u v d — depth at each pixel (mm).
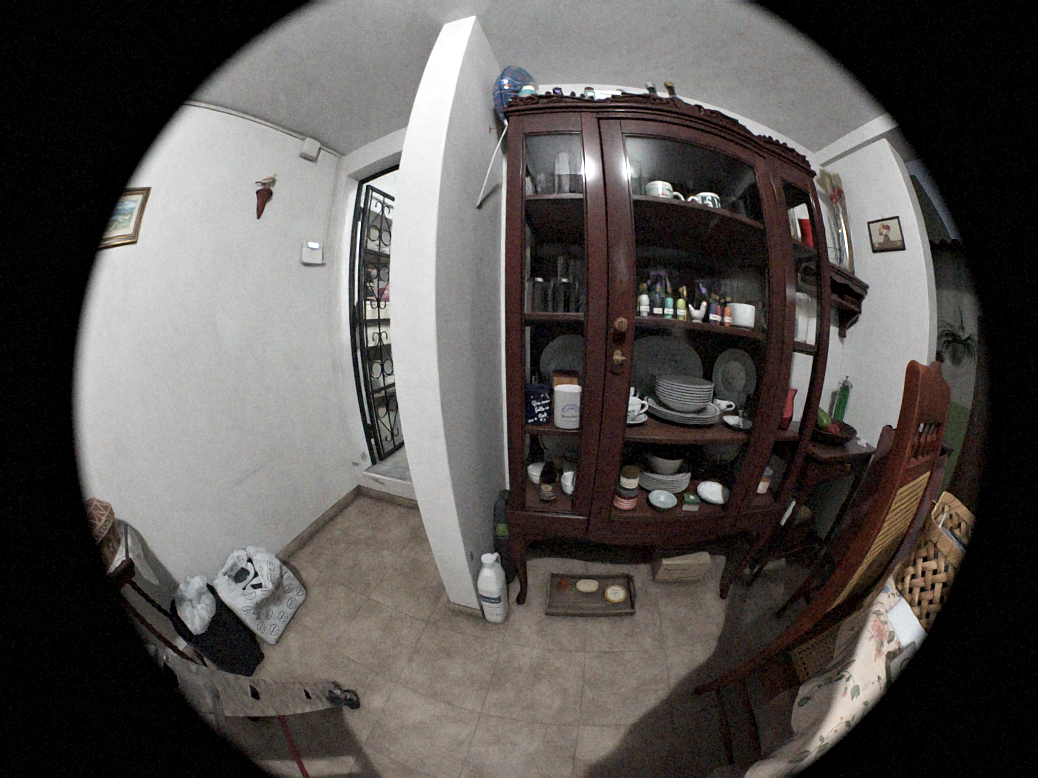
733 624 590
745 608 639
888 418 383
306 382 1083
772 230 377
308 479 1079
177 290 265
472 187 560
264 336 782
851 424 631
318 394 1175
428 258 460
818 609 169
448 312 549
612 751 238
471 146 492
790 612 501
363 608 722
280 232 707
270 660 281
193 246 271
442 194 430
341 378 1279
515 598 897
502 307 951
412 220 439
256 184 439
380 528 1225
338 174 900
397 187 417
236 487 618
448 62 267
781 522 781
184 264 259
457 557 691
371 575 905
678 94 488
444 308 529
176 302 276
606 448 614
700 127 311
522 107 380
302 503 1012
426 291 481
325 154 730
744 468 562
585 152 421
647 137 372
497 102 479
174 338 303
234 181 313
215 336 512
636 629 705
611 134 388
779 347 464
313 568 832
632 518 652
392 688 422
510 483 691
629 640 663
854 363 608
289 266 835
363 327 1348
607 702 428
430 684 478
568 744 288
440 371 538
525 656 634
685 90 444
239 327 632
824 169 371
